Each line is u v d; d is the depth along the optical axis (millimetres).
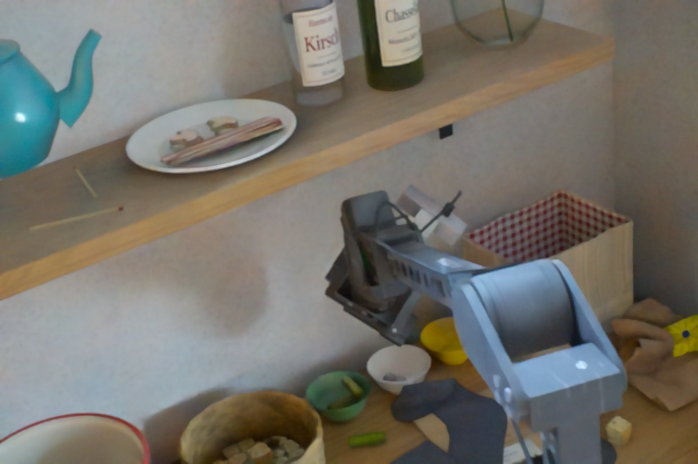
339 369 1690
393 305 1389
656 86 1718
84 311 1416
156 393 1521
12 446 1305
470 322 828
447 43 1504
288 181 1236
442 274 955
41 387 1420
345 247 1248
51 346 1407
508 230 1708
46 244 1131
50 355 1411
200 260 1485
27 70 1112
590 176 1847
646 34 1696
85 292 1407
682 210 1768
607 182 1876
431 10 1550
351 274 1262
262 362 1603
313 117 1336
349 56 1502
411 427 1554
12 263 1104
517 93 1378
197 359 1539
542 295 820
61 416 1325
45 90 1122
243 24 1398
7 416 1408
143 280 1447
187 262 1475
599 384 768
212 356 1551
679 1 1615
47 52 1273
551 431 787
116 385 1481
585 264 1608
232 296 1534
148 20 1326
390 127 1288
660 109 1729
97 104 1328
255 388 1613
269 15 1413
